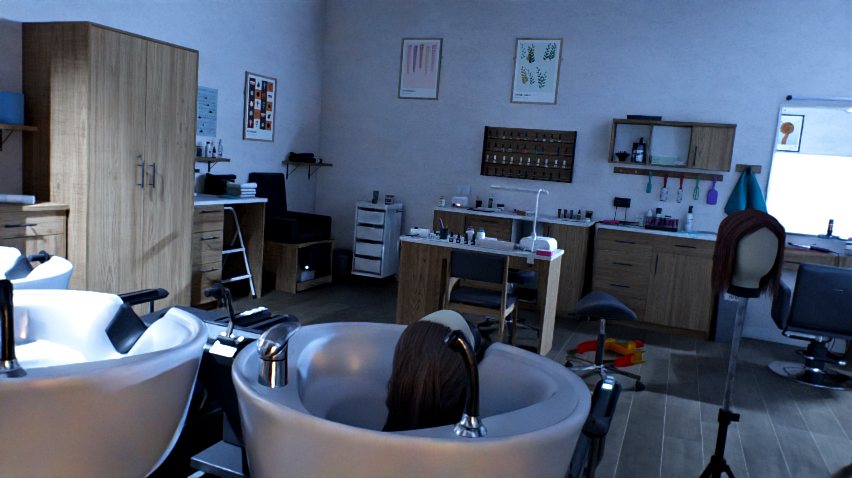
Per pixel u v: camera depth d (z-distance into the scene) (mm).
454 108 6435
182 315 1426
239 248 5433
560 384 1202
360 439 888
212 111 5450
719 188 5543
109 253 3962
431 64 6478
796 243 5189
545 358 1303
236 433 2162
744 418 3614
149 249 4259
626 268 5497
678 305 5357
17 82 3866
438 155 6548
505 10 6144
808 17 5174
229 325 1808
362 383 1399
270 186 6164
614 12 5755
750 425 3515
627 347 4630
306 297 5718
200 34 5224
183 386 1220
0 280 1017
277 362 1060
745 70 5385
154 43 4087
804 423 3612
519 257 4331
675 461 2990
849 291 4156
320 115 7058
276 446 975
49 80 3796
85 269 3817
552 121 6060
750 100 5390
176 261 4504
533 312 5849
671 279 5360
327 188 7105
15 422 989
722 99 5473
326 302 5589
